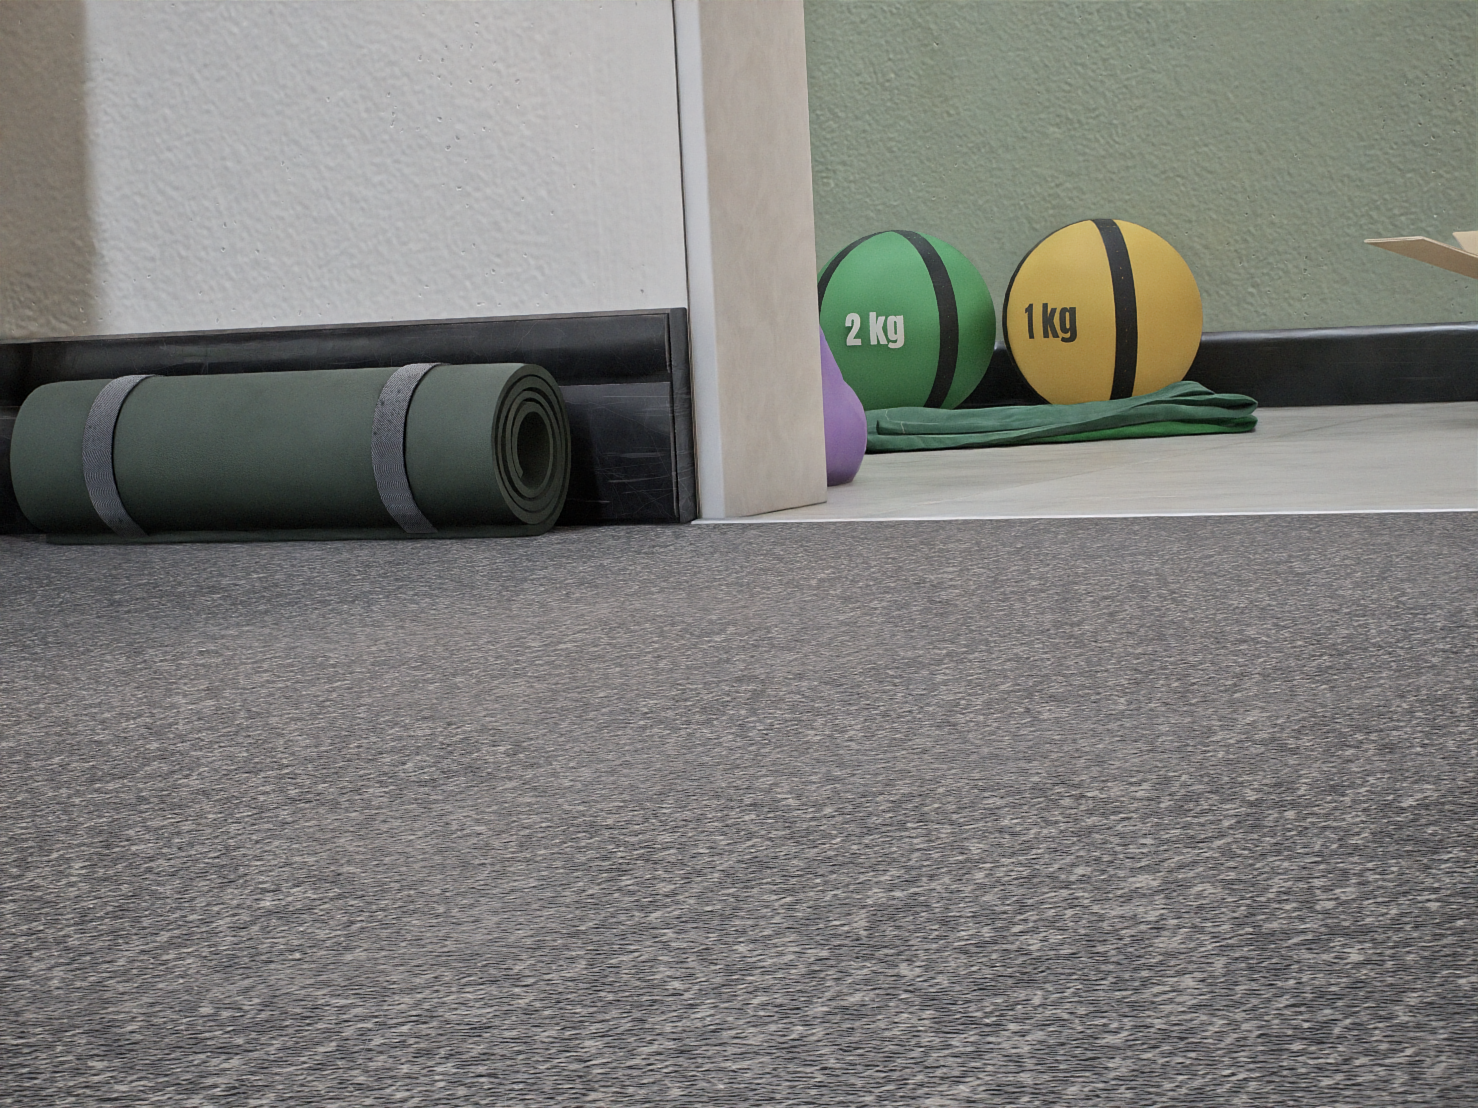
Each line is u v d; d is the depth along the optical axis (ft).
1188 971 2.504
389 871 3.118
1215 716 3.878
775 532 7.010
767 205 7.598
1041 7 11.710
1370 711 3.854
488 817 3.408
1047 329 11.002
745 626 5.148
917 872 2.973
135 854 3.289
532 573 6.305
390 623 5.481
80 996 2.620
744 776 3.598
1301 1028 2.302
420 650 5.041
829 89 12.081
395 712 4.306
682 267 7.396
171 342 7.881
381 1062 2.341
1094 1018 2.365
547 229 7.533
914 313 11.238
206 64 7.886
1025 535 6.602
